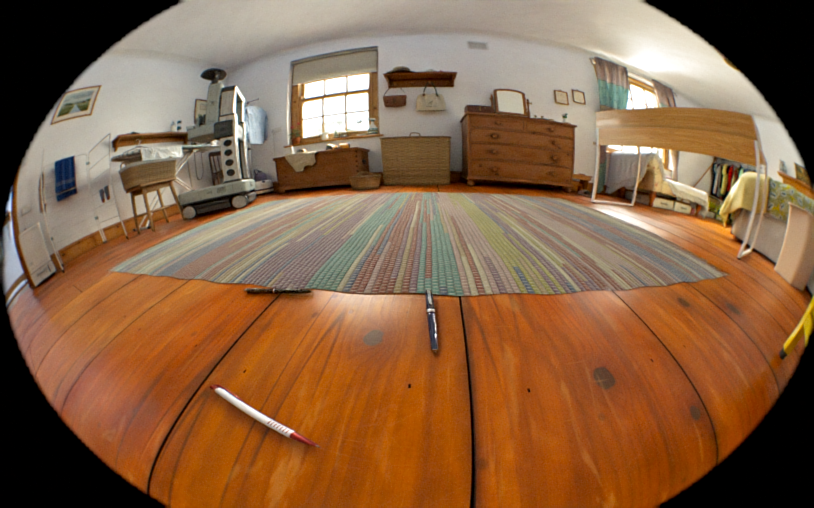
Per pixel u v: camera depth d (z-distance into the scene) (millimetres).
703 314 221
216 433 108
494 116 1675
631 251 517
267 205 1422
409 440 138
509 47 1421
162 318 268
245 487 54
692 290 300
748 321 140
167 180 1083
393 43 1519
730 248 554
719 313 205
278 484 70
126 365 144
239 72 1631
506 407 167
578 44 1066
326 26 1079
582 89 1624
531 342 254
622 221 911
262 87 1844
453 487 84
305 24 942
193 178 1984
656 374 153
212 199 1346
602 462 72
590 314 292
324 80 1960
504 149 1853
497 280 402
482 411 166
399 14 965
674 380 132
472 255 509
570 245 563
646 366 171
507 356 236
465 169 2169
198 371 184
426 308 323
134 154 874
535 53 1417
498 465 102
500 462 105
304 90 2042
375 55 1681
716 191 1732
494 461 107
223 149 1185
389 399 186
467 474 97
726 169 1293
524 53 1448
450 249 545
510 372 212
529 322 292
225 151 1201
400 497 74
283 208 1223
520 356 233
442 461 113
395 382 209
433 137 1926
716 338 157
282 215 1019
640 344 210
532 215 904
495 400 177
